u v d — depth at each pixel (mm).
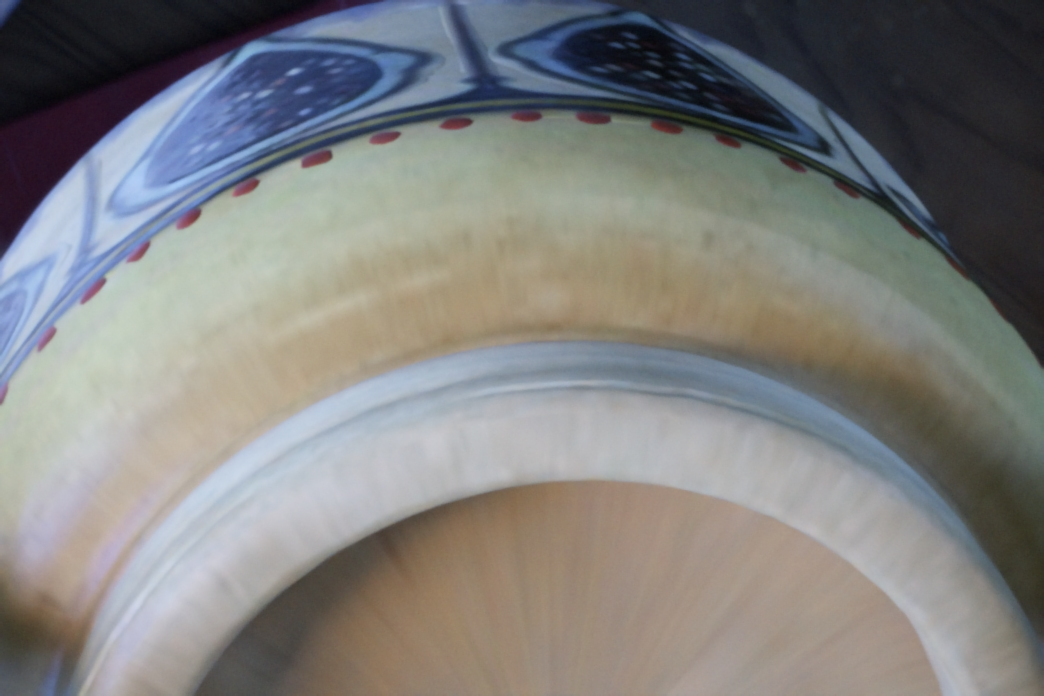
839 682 169
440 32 197
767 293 164
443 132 170
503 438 151
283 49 202
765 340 164
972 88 1363
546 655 166
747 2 1343
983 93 1364
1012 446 169
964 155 1371
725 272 164
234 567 151
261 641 164
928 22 1353
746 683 168
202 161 182
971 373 169
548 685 167
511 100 175
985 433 168
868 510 154
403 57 190
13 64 1318
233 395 162
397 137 170
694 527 165
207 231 168
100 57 1321
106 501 163
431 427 151
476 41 193
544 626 165
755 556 166
